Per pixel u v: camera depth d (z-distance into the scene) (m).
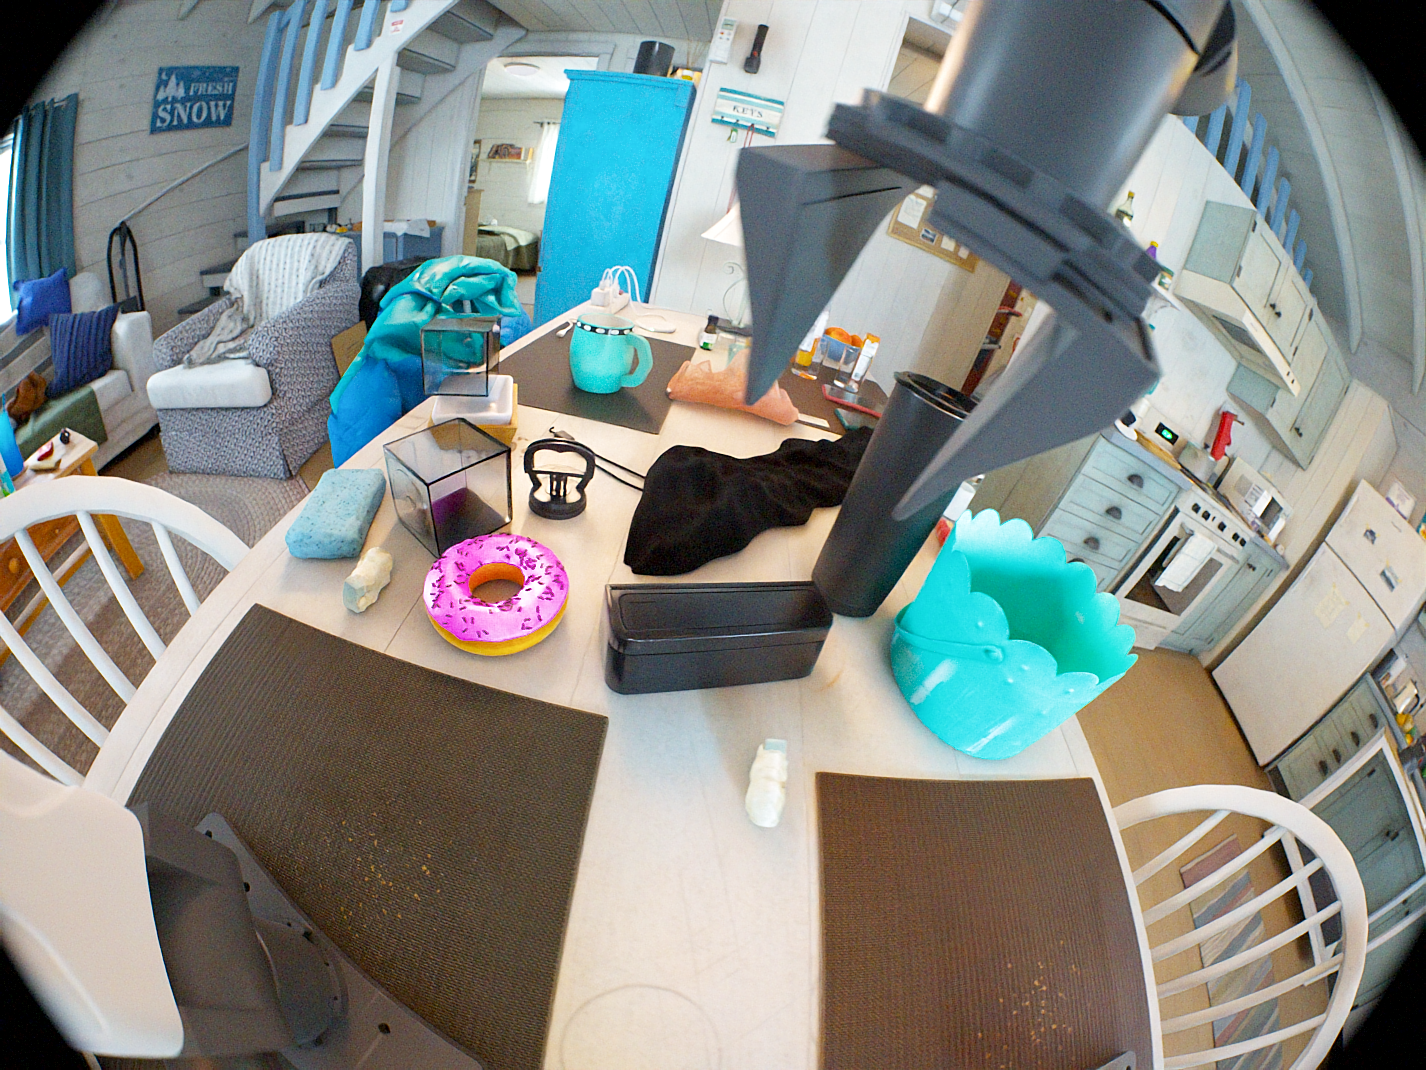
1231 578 1.475
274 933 0.087
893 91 1.648
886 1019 0.151
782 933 0.190
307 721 0.203
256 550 0.278
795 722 0.302
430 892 0.163
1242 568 1.417
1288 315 0.822
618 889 0.195
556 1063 0.115
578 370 0.599
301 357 1.249
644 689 0.288
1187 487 1.177
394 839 0.176
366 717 0.220
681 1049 0.133
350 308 1.511
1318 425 1.043
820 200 0.094
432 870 0.171
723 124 1.157
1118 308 0.063
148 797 0.113
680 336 0.985
